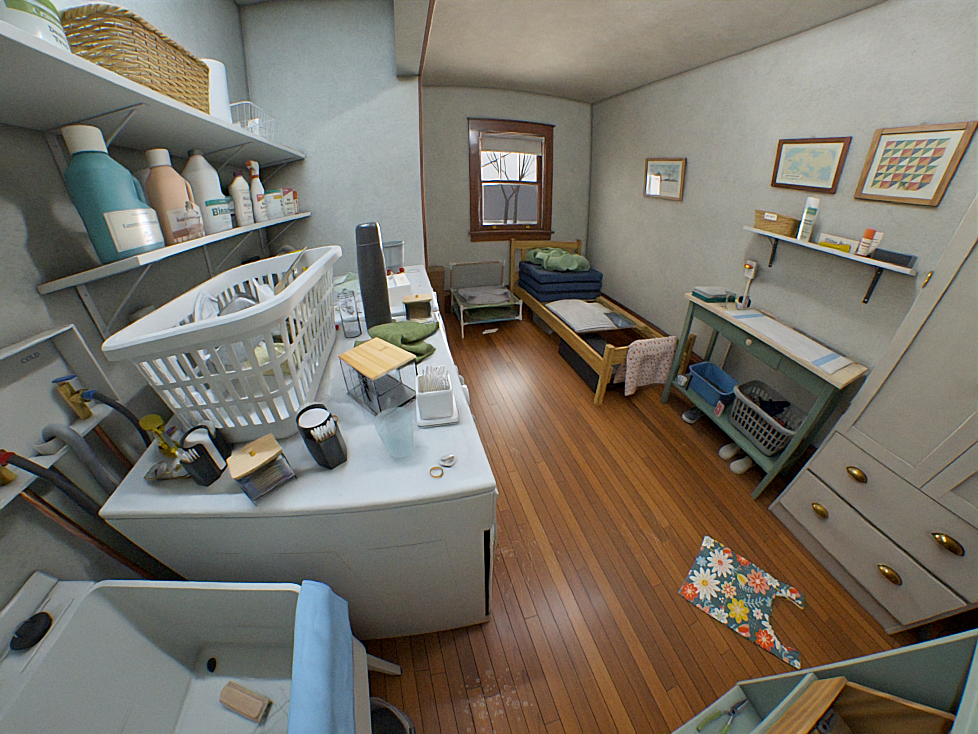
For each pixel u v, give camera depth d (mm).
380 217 1574
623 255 2943
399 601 618
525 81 2170
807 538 937
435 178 2807
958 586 376
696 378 1808
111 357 265
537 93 2488
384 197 1520
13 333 239
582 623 904
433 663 786
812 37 705
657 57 1361
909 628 473
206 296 548
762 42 896
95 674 200
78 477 298
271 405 431
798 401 1309
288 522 374
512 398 2210
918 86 464
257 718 305
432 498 409
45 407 281
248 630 401
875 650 508
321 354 646
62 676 164
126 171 323
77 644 197
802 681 302
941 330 463
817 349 1043
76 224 340
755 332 1214
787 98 936
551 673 745
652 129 2003
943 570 419
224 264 994
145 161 499
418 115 1314
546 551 1215
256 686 364
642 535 1224
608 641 824
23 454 235
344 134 1265
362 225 701
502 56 1666
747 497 1283
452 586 614
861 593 655
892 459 610
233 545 380
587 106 2651
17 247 238
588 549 1202
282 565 435
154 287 594
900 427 591
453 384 639
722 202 1619
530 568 1146
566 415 2036
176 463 394
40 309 282
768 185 1240
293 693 213
